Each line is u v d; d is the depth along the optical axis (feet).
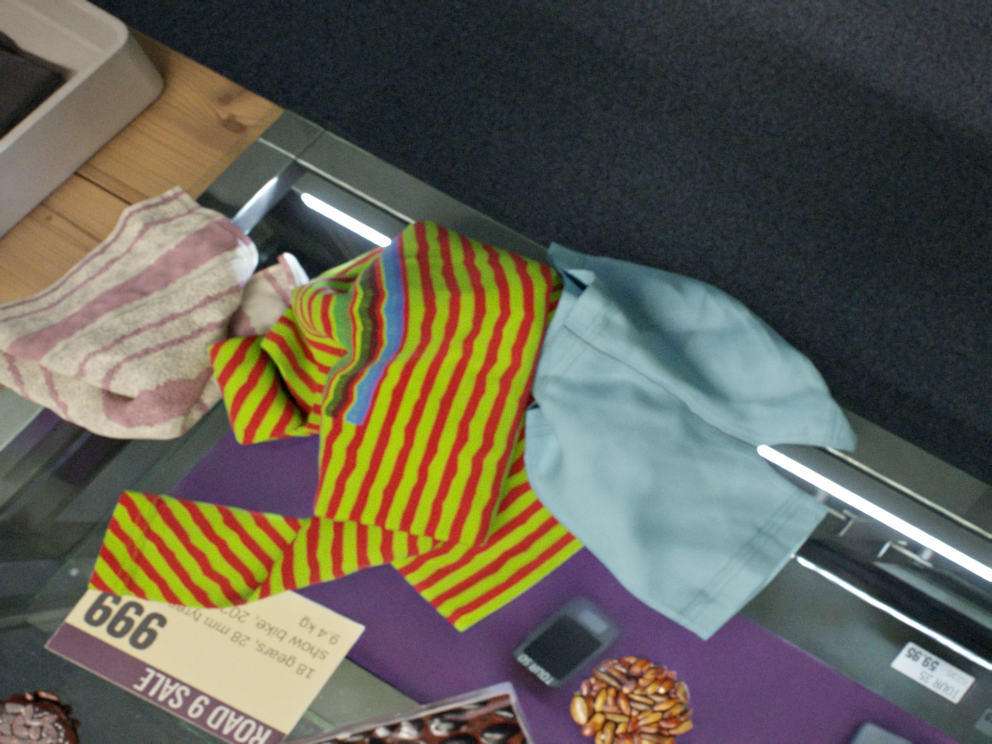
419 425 1.821
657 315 1.954
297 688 1.810
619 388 1.807
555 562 1.844
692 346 1.935
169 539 1.867
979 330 5.187
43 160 2.625
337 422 1.835
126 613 1.851
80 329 1.861
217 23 5.755
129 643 1.838
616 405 1.794
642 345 1.798
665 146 5.485
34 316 1.946
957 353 5.162
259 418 1.826
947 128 5.457
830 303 5.246
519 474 1.884
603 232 5.380
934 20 5.612
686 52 5.615
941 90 5.510
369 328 1.721
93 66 2.515
